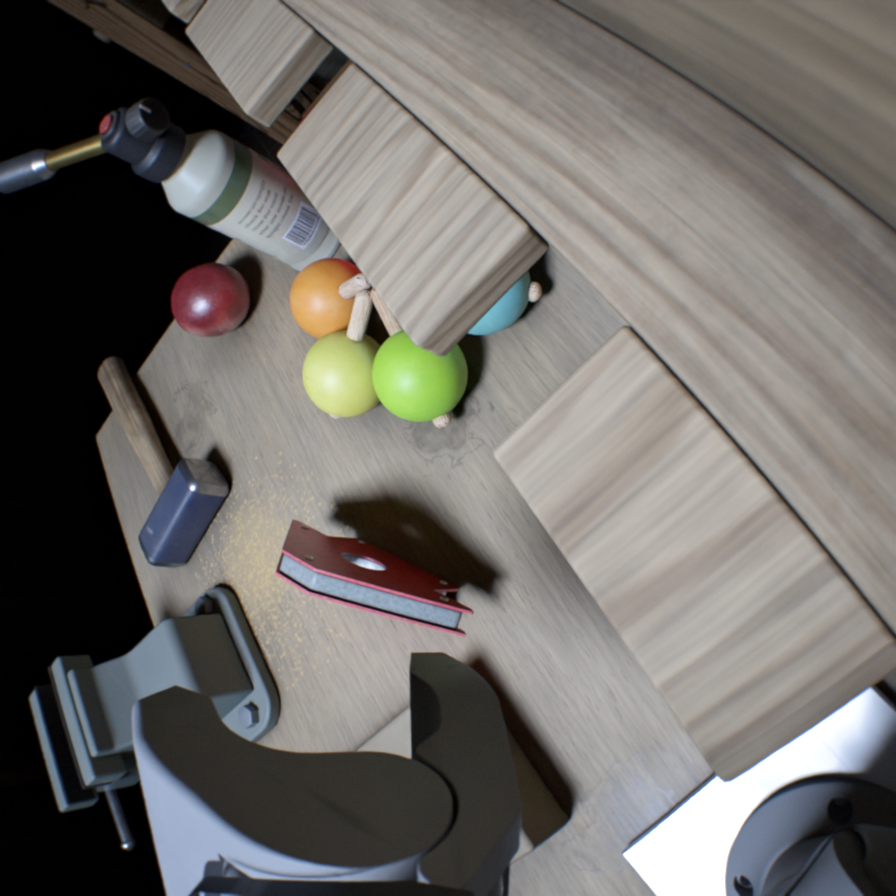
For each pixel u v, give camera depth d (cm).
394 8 21.2
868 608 11.1
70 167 317.6
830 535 11.7
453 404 41.3
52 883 227.9
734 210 13.6
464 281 17.5
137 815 198.7
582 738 35.5
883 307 11.6
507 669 38.8
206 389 59.8
